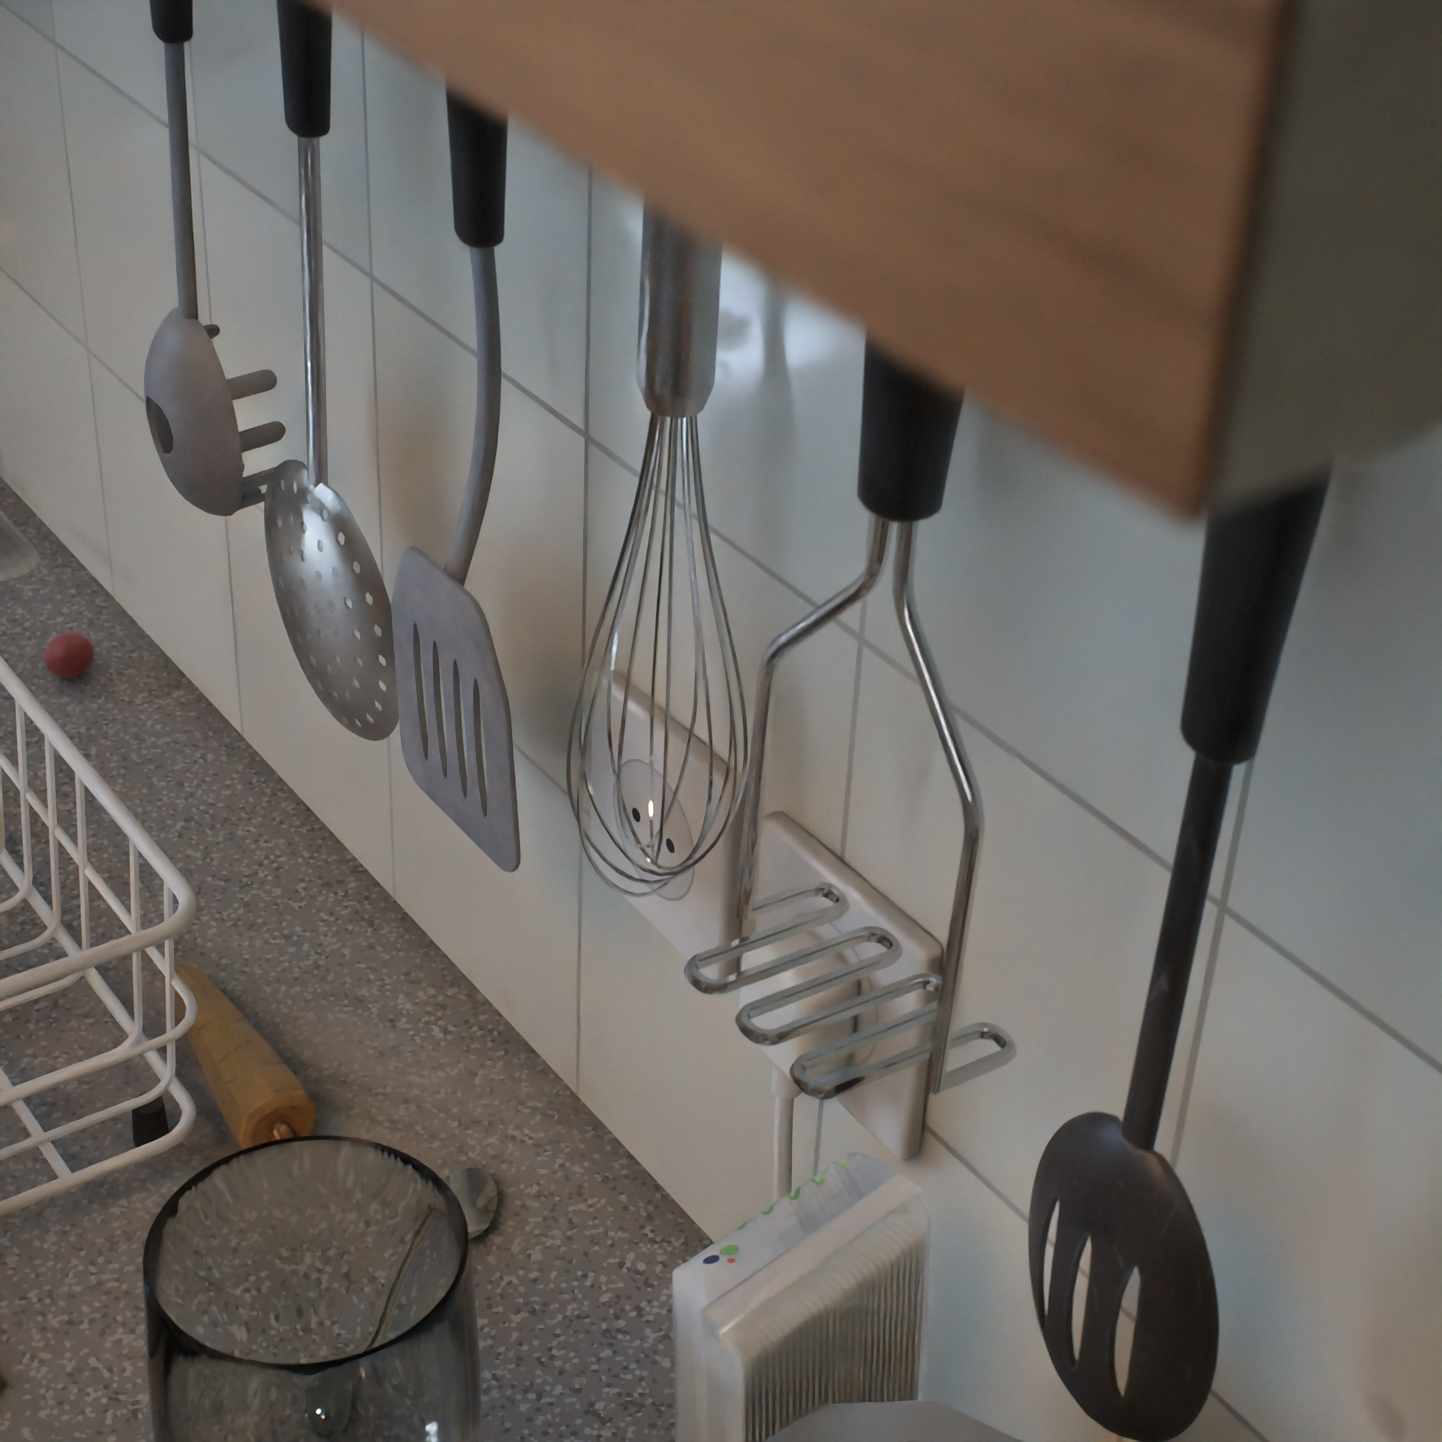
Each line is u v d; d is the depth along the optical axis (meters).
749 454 0.747
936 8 0.117
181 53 0.864
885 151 0.123
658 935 0.887
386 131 0.881
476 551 0.919
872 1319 0.701
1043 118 0.113
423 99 0.852
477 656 0.777
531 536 0.879
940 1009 0.615
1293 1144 0.630
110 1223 0.916
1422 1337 0.611
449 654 0.794
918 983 0.665
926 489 0.570
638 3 0.137
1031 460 0.638
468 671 0.786
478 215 0.715
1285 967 0.613
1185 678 0.613
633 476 0.808
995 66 0.115
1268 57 0.101
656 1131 0.935
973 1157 0.757
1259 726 0.511
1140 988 0.664
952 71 0.117
